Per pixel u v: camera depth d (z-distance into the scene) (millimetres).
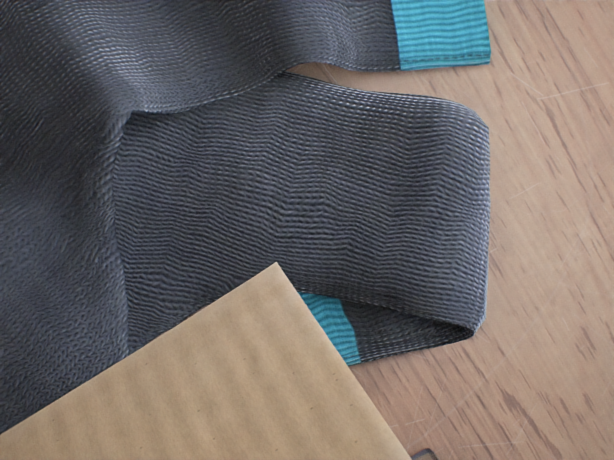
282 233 588
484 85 609
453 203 581
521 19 610
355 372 606
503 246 607
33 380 585
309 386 405
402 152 586
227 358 432
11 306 586
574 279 607
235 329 442
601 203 608
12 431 456
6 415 587
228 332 442
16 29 592
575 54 609
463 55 603
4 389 586
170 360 445
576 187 608
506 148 608
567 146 608
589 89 609
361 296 586
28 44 589
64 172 586
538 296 606
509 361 606
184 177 597
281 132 597
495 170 608
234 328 442
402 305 581
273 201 590
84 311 586
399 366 606
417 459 582
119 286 588
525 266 607
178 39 598
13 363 585
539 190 608
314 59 584
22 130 587
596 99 609
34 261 587
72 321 586
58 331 585
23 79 588
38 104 585
